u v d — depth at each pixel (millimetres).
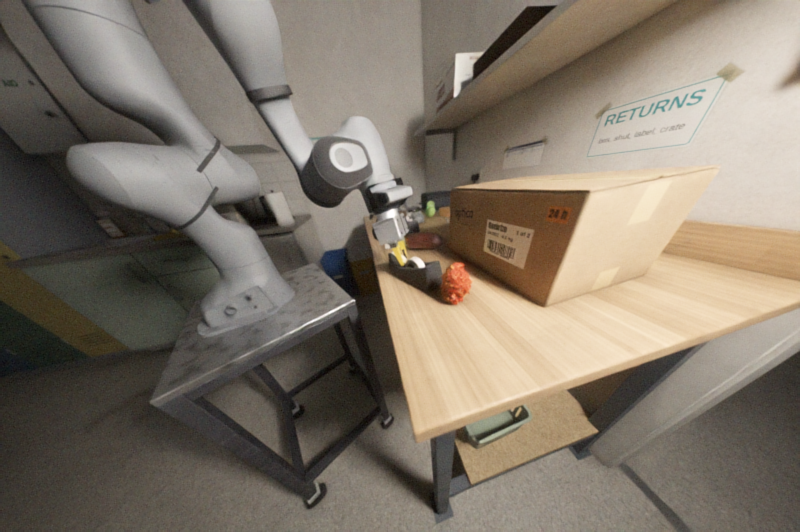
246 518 713
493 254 426
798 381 918
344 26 1308
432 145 1601
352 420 952
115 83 280
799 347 384
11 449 1019
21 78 1044
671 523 612
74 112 1035
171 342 1567
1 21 870
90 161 271
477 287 415
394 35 1383
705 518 615
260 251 470
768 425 793
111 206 1320
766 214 352
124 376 1372
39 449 1005
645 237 319
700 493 659
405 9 1340
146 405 1156
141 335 1416
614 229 284
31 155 1234
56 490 850
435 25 1226
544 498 678
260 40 273
